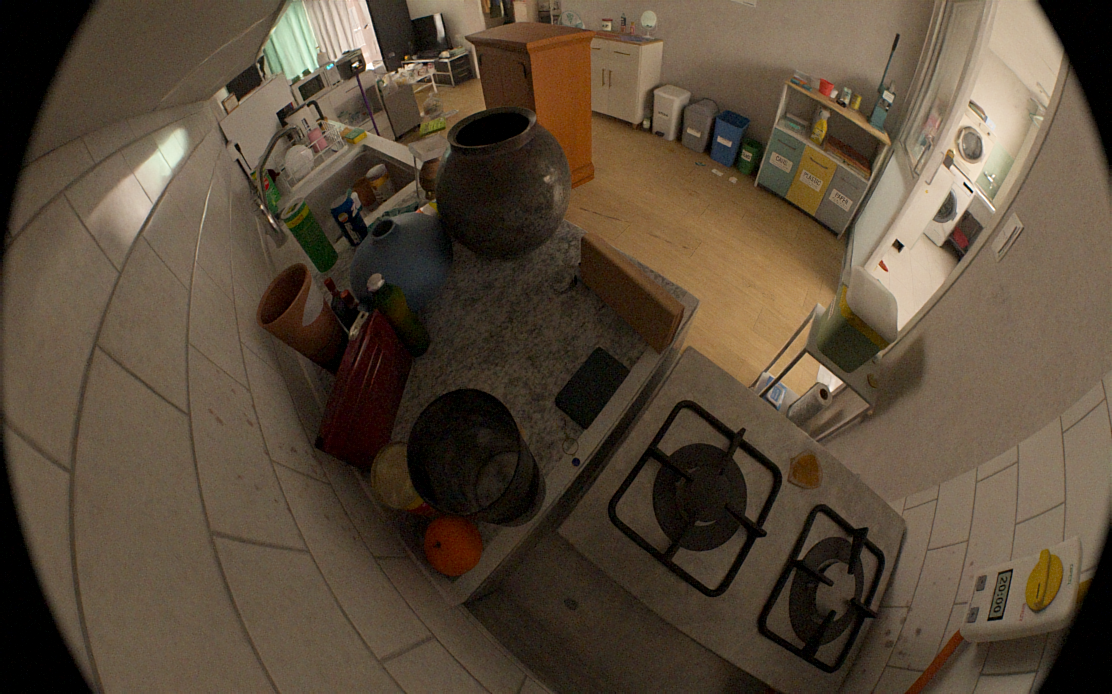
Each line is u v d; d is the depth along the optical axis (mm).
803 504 405
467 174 439
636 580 385
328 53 3103
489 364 518
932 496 312
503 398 488
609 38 2015
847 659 254
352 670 119
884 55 922
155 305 131
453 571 325
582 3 2174
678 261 1773
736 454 459
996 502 144
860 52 1053
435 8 3084
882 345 590
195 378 161
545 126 1665
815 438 982
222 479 137
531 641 378
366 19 3025
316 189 981
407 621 220
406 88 2567
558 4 3757
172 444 101
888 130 1255
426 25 3275
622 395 484
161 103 161
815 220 1956
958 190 1369
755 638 317
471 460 395
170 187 208
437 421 293
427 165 655
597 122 2690
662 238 1868
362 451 377
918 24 548
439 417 292
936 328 502
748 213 1984
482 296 586
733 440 450
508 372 509
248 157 987
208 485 119
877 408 692
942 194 1197
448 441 326
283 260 724
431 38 3441
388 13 3115
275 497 189
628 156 2349
